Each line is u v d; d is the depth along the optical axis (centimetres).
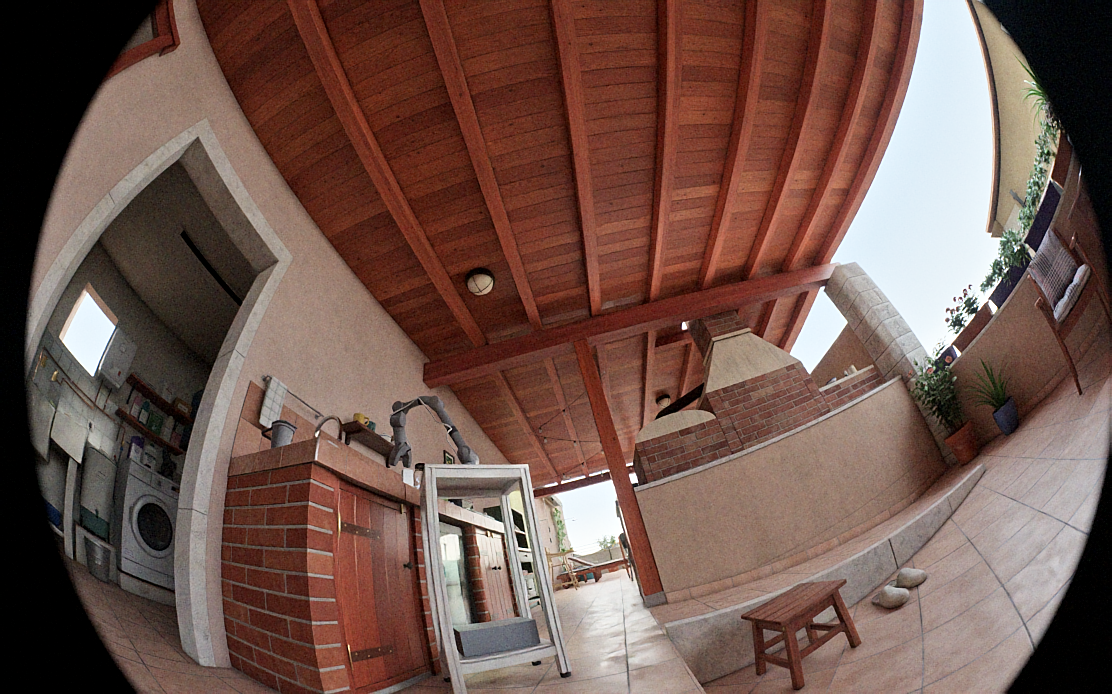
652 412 549.9
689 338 398.7
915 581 64.3
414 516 134.1
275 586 58.8
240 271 159.5
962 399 159.3
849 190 248.2
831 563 134.0
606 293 328.1
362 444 192.4
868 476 199.4
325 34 78.4
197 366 191.4
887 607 65.6
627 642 114.3
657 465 259.8
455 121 155.5
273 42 66.0
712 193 241.6
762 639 84.4
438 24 96.1
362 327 227.0
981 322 129.4
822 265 338.5
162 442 122.4
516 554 133.6
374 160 149.7
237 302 172.1
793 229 294.1
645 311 330.3
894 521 149.9
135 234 79.3
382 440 194.1
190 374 180.4
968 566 41.4
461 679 70.0
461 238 231.6
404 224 194.3
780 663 67.5
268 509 73.8
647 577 198.7
